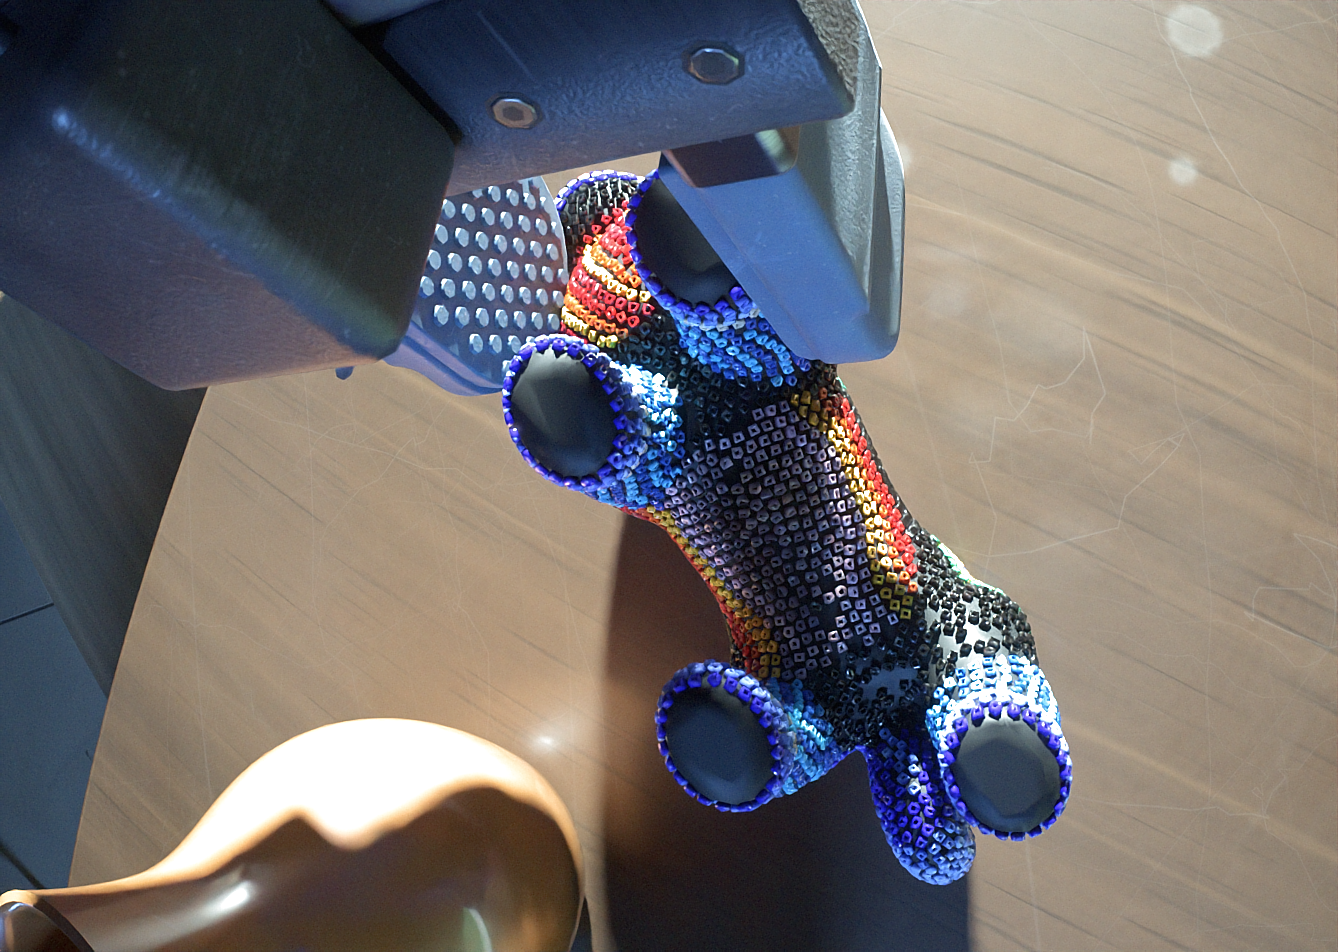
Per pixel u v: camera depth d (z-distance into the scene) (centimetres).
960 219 19.4
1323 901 15.6
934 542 16.6
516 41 7.4
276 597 24.8
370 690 23.5
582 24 7.1
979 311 19.2
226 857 14.4
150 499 41.4
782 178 9.6
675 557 21.0
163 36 5.7
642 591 21.2
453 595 22.9
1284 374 17.0
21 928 11.9
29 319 46.1
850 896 19.1
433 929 15.2
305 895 14.3
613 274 15.8
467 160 8.8
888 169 13.5
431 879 15.6
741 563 15.7
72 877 27.6
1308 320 16.8
